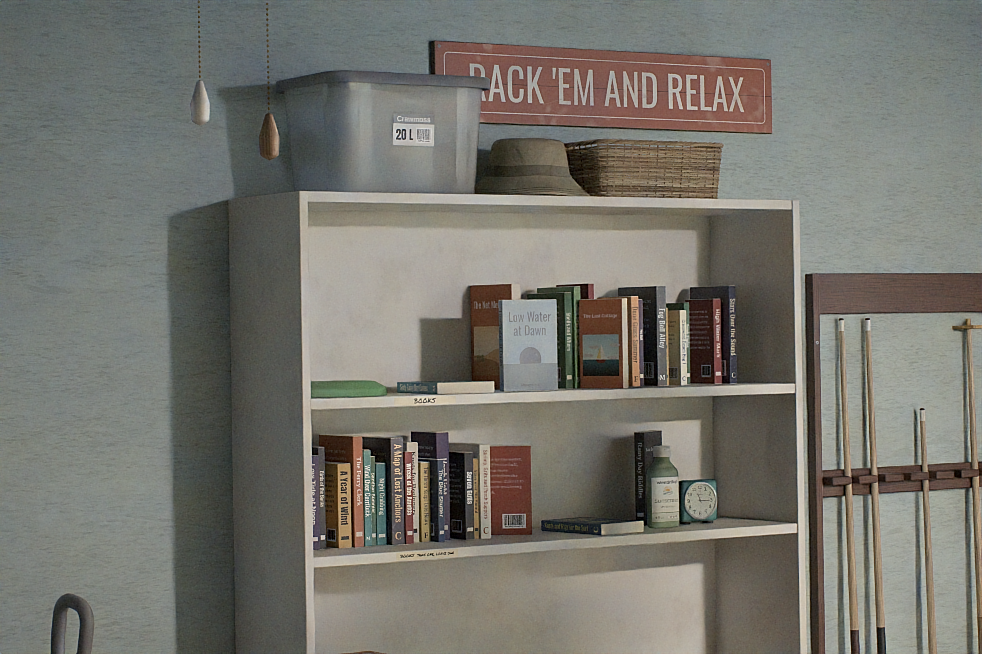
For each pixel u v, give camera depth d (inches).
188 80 208.63
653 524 223.65
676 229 235.35
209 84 209.67
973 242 256.11
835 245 246.22
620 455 231.60
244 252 207.95
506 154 215.95
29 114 201.02
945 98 254.25
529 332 214.88
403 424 219.10
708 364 231.05
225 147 210.41
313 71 215.01
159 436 206.86
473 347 222.43
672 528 223.57
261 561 206.10
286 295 201.88
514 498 218.70
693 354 232.94
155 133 206.96
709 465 237.16
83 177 203.47
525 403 226.00
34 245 201.13
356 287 216.71
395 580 218.50
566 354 220.22
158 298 206.95
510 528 218.71
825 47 245.80
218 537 209.67
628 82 232.03
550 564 227.28
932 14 253.42
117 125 205.13
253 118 211.86
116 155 205.06
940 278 252.67
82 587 203.05
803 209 244.08
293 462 201.24
